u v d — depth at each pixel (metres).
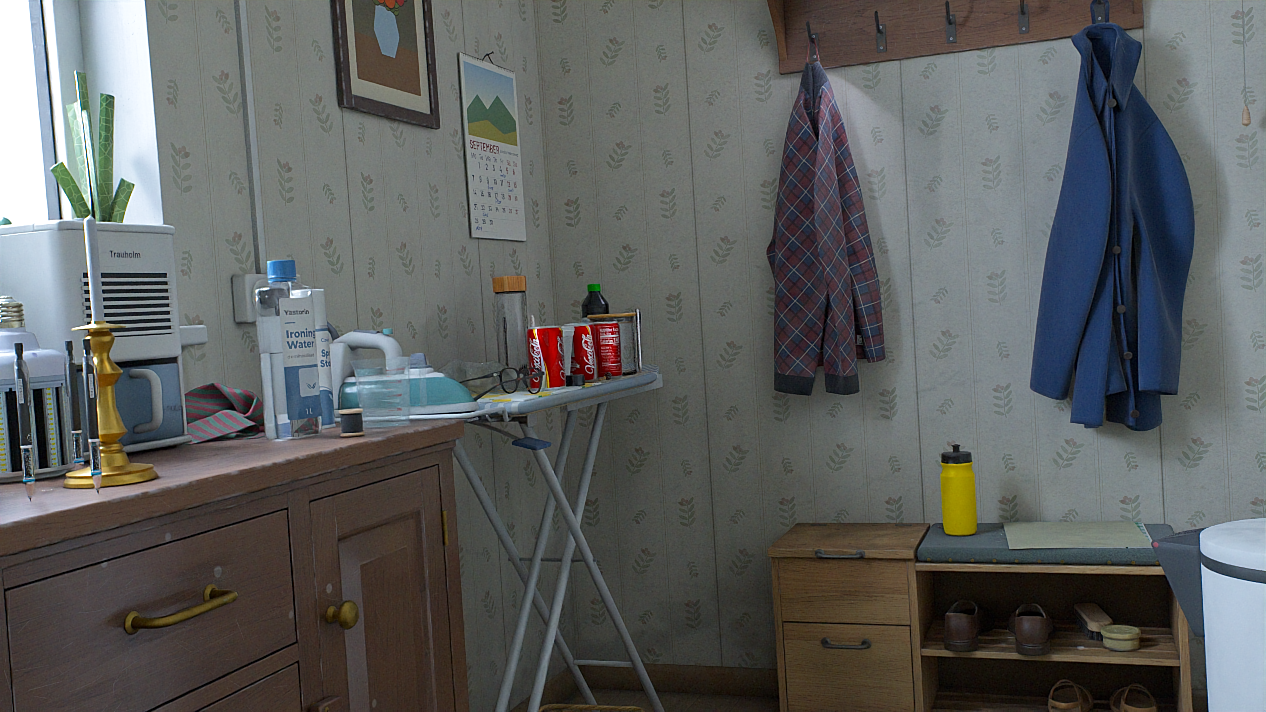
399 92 2.524
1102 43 2.683
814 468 3.029
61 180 1.732
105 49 1.885
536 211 3.165
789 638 2.749
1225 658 1.855
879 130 2.926
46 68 1.855
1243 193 2.675
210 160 1.977
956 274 2.886
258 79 2.104
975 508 2.731
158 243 1.571
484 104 2.888
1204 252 2.708
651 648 3.204
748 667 3.118
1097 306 2.640
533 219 3.145
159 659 1.200
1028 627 2.560
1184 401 2.739
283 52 2.174
